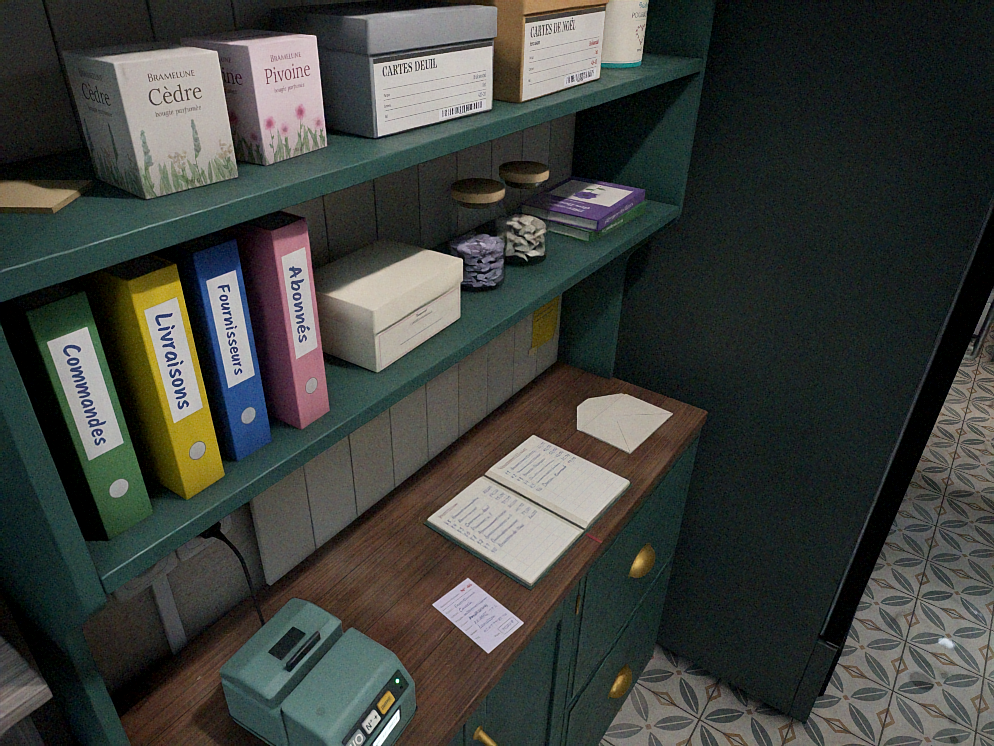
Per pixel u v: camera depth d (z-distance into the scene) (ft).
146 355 1.843
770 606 5.713
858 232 4.172
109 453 1.872
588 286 5.107
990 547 8.000
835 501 4.986
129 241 1.616
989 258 3.854
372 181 3.288
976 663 6.714
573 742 4.915
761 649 5.959
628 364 5.541
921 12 3.575
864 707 6.312
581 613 4.091
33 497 1.657
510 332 4.812
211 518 2.089
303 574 3.692
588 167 4.710
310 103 2.151
